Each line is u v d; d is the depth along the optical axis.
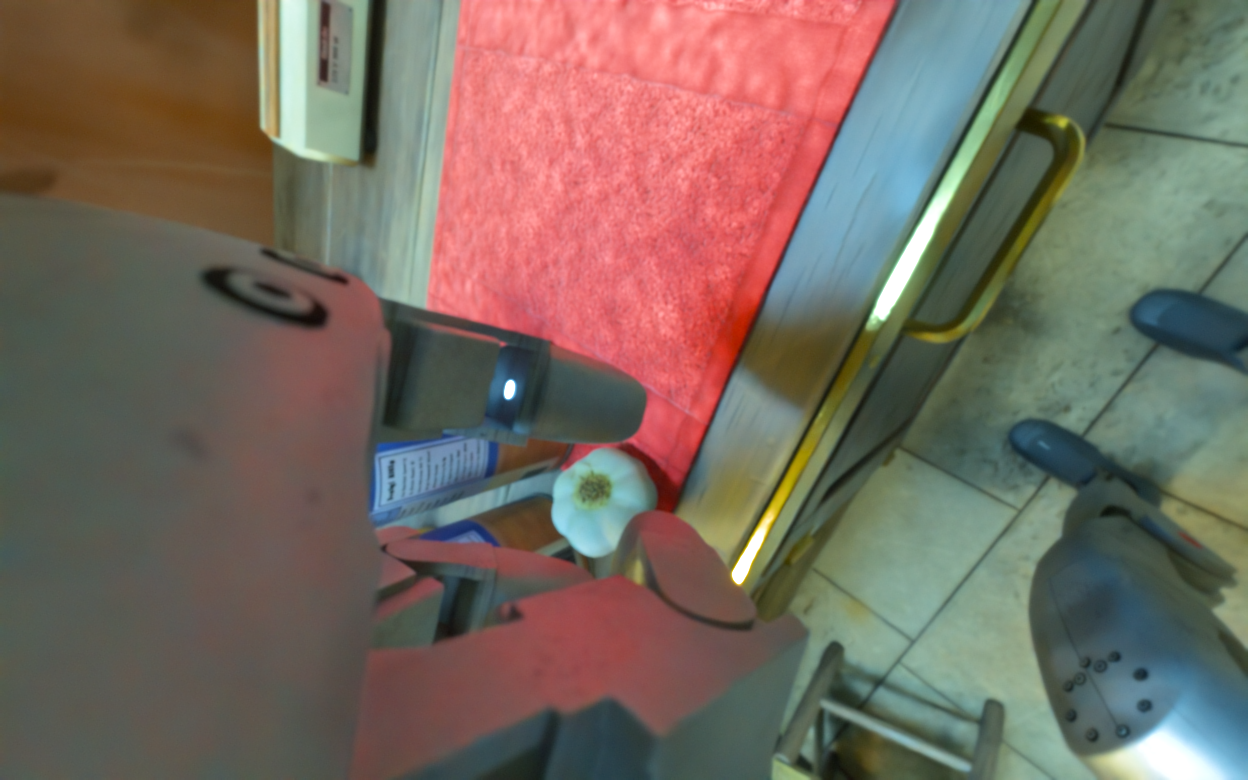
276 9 0.301
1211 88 0.638
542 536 0.256
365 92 0.337
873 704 1.047
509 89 0.253
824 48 0.157
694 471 0.219
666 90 0.195
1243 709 0.244
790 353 0.183
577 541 0.209
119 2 0.386
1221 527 0.689
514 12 0.243
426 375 0.086
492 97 0.263
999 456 0.841
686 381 0.210
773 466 0.194
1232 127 0.632
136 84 0.413
